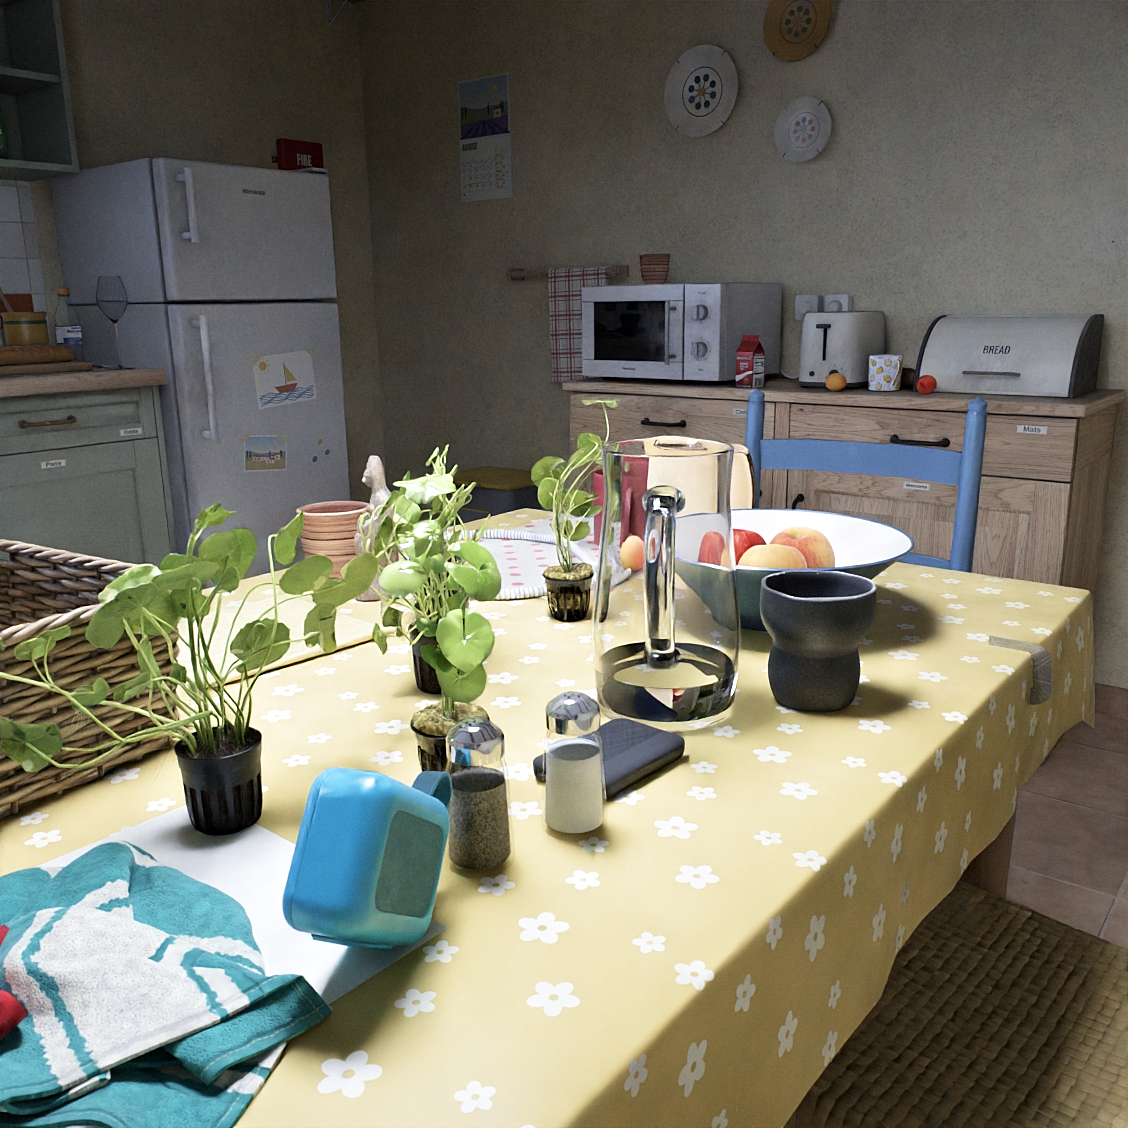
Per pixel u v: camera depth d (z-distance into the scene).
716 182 3.030
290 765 0.725
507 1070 0.434
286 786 0.693
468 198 3.631
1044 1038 0.881
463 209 3.661
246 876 0.584
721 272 3.079
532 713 0.809
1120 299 2.441
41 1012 0.438
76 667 0.667
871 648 0.947
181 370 2.746
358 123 3.858
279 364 2.977
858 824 0.633
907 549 0.970
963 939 1.011
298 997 0.466
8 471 2.479
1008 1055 0.862
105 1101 0.397
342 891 0.450
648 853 0.602
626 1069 0.438
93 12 3.042
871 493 2.481
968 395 2.375
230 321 2.832
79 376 2.543
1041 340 2.329
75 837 0.631
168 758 0.739
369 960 0.508
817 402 2.505
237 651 0.639
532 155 3.425
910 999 0.927
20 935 0.478
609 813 0.650
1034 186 2.507
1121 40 2.336
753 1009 0.527
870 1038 0.878
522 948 0.516
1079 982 0.943
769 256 2.973
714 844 0.611
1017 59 2.474
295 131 3.646
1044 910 1.811
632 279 3.279
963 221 2.625
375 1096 0.421
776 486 2.636
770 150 2.907
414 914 0.501
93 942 0.478
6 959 0.456
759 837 0.618
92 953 0.474
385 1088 0.425
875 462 1.555
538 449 3.669
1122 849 2.006
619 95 3.174
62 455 2.577
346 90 3.794
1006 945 0.999
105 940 0.480
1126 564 2.550
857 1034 0.882
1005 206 2.557
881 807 0.657
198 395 2.786
